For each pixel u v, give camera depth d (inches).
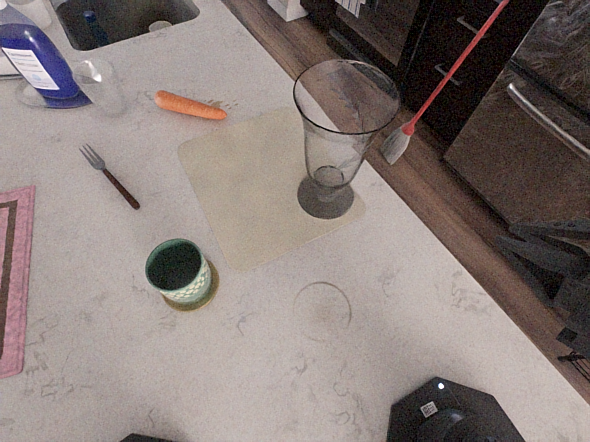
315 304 21.77
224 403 18.83
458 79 63.73
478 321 21.55
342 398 19.13
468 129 60.94
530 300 59.39
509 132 54.28
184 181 26.27
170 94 28.91
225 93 31.40
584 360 54.64
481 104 56.39
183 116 29.75
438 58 65.39
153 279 19.04
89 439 17.80
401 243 24.16
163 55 33.89
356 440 18.15
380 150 75.71
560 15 41.44
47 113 29.42
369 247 23.92
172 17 48.33
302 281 22.51
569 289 10.68
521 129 52.32
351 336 20.84
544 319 57.78
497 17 52.66
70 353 19.86
